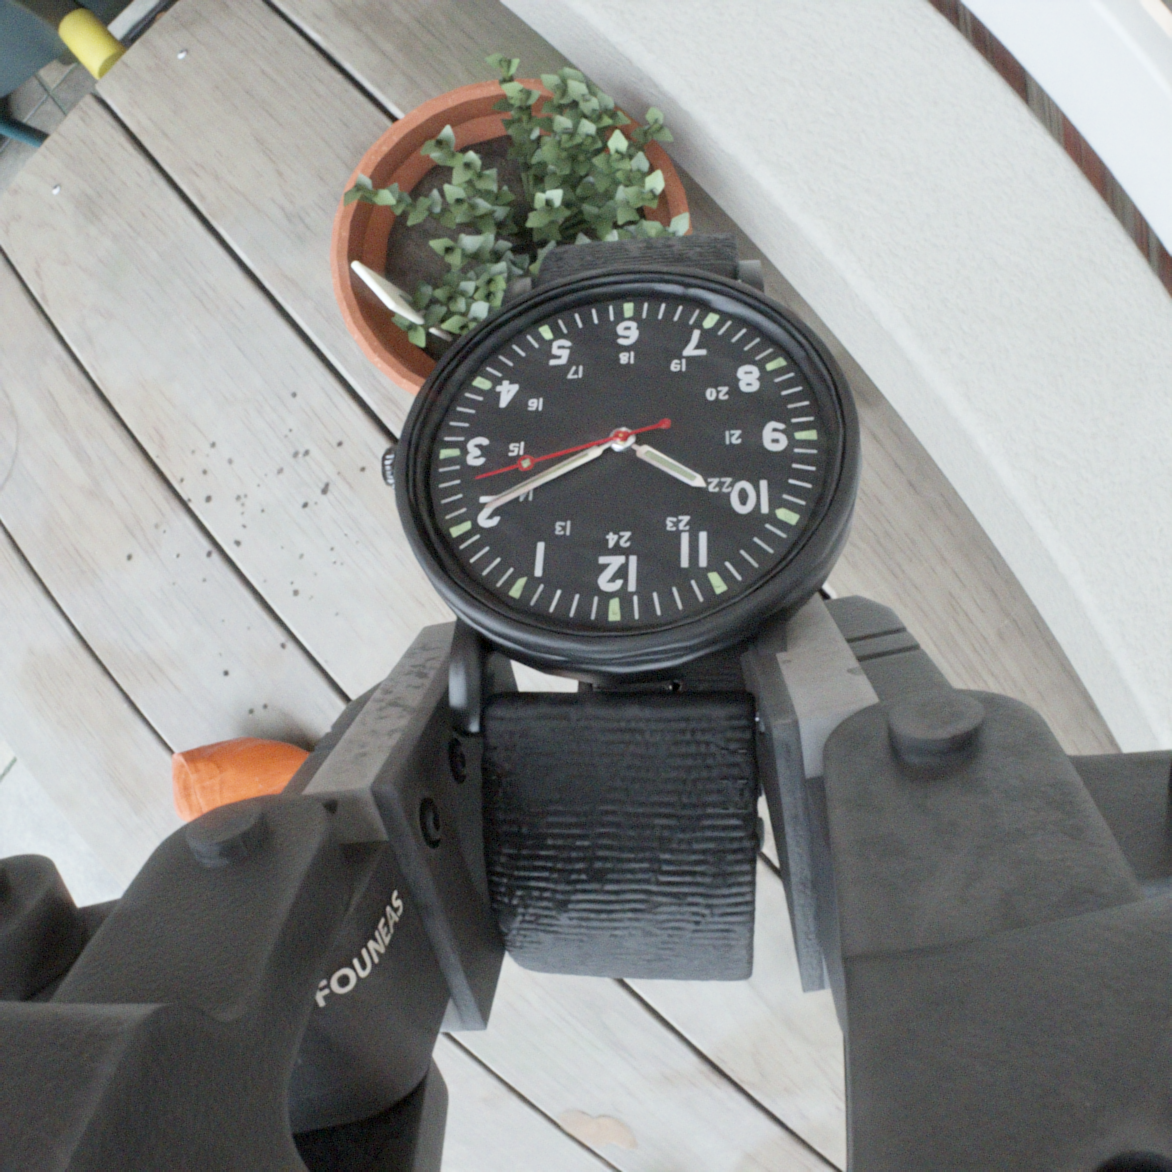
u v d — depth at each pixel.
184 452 0.394
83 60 0.382
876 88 0.227
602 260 0.082
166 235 0.376
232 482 0.395
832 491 0.060
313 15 0.351
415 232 0.285
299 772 0.067
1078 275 0.232
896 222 0.235
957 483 0.295
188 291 0.381
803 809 0.050
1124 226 0.242
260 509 0.396
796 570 0.058
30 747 0.432
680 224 0.238
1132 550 0.245
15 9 0.359
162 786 0.427
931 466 0.370
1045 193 0.228
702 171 0.275
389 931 0.050
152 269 0.380
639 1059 0.434
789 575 0.058
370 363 0.381
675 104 0.239
